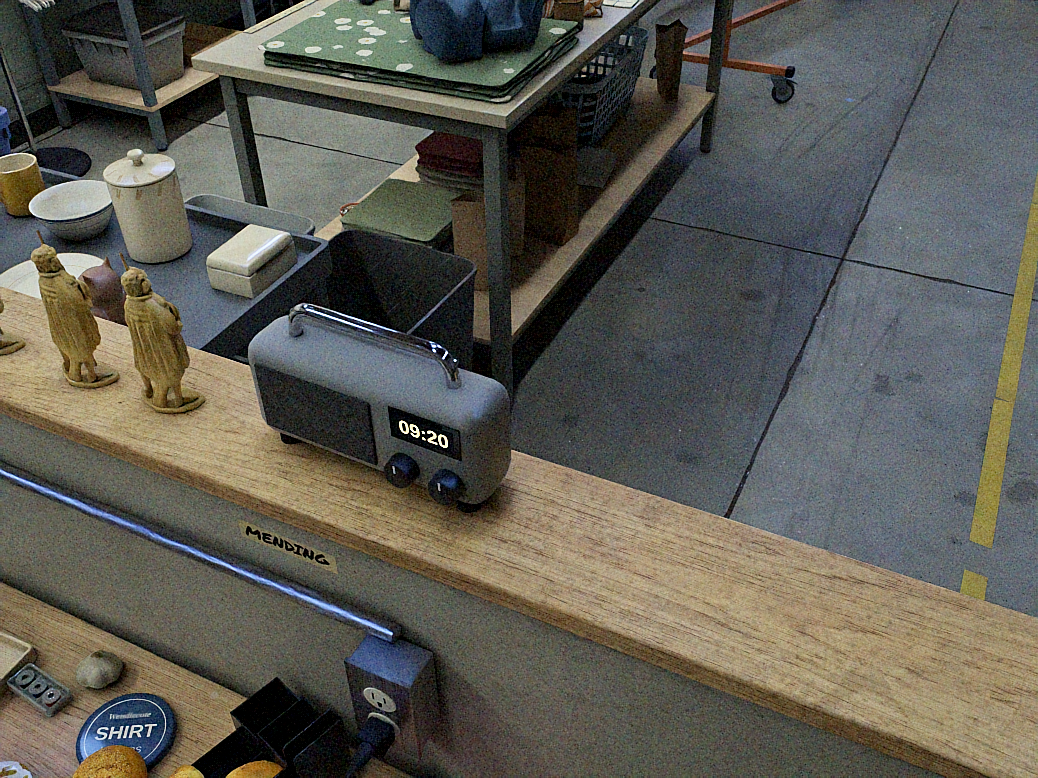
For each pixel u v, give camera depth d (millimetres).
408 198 2808
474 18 2162
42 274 909
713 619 746
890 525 2337
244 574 946
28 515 1141
